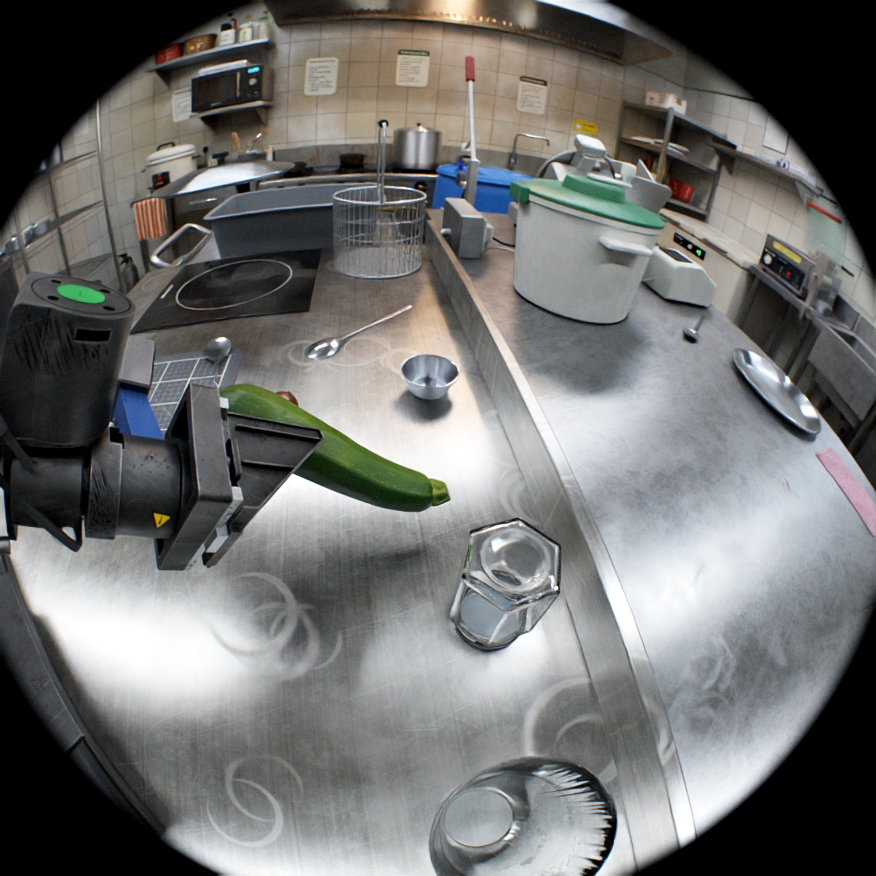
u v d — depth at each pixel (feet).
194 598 0.988
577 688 0.893
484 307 1.811
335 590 1.065
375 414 1.573
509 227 3.673
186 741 0.699
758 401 1.927
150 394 1.570
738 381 2.053
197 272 2.556
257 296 2.237
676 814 0.468
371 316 2.117
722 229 7.229
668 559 1.179
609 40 5.704
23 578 0.875
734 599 1.057
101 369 0.442
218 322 2.038
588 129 7.695
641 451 1.533
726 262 5.618
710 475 1.463
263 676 0.868
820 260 3.652
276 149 7.234
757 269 5.039
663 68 6.145
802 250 5.068
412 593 1.079
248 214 2.820
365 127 7.363
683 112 5.982
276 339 1.920
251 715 0.789
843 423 4.801
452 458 1.440
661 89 6.632
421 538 1.206
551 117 7.488
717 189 6.943
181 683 0.808
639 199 3.081
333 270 2.565
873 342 3.803
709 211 7.390
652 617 1.034
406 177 6.777
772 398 1.974
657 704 0.666
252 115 6.592
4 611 0.651
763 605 1.028
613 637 0.825
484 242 2.811
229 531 0.669
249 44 4.724
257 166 1.806
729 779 0.626
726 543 1.222
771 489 1.424
